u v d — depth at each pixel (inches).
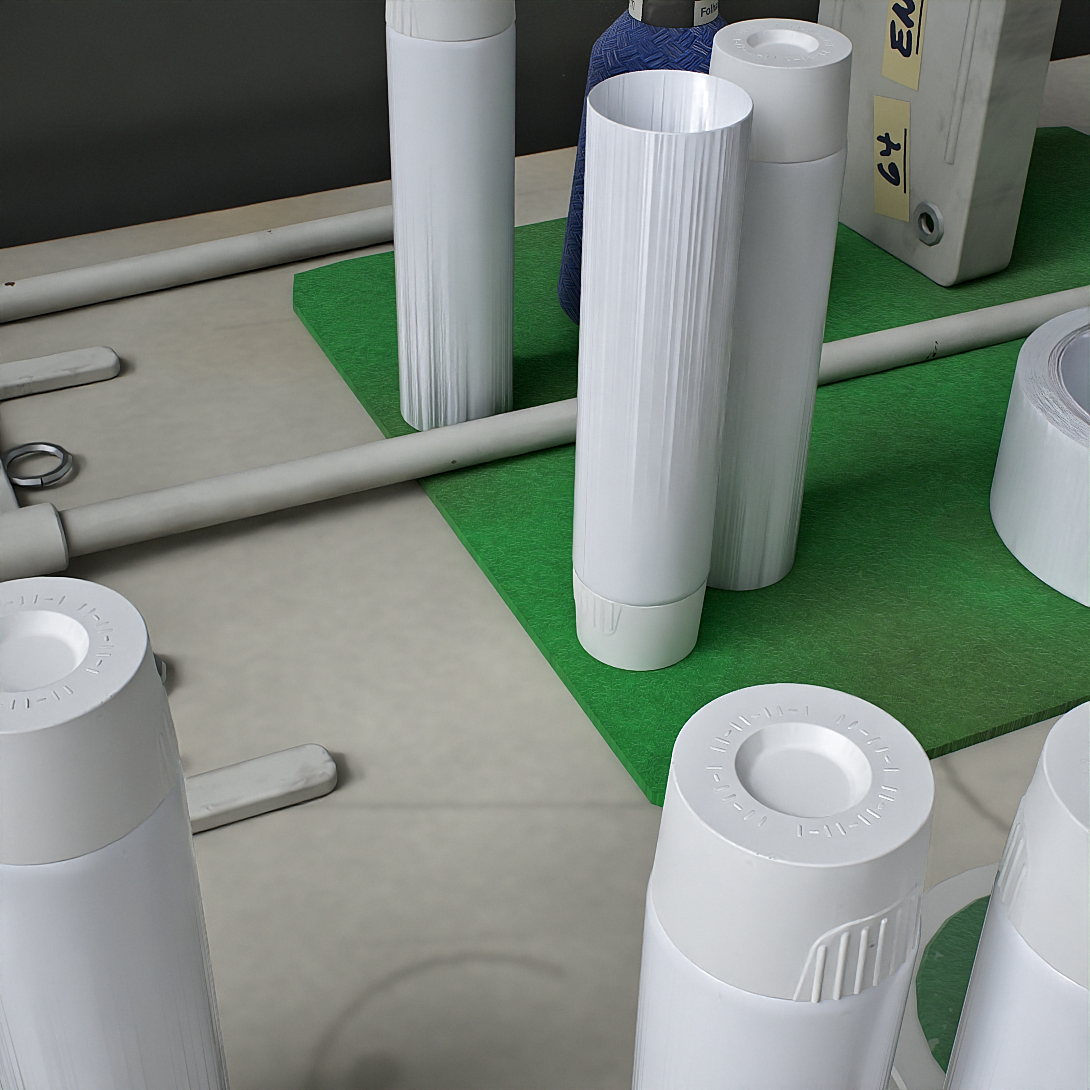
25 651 8.89
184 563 18.74
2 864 8.72
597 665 17.23
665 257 14.37
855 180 24.71
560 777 16.16
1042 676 17.20
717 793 7.99
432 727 16.69
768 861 7.68
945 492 19.78
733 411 16.93
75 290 22.98
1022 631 17.77
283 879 15.09
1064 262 24.46
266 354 22.36
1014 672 17.24
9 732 8.25
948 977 13.88
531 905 14.89
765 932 7.90
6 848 8.65
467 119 18.18
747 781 8.19
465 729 16.67
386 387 21.46
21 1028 9.50
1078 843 7.90
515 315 22.99
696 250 14.38
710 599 18.12
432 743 16.51
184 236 25.05
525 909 14.85
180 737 16.52
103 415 21.12
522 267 24.10
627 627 16.80
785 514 17.82
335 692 17.08
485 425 19.82
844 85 15.28
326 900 14.90
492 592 18.41
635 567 16.30
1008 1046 8.75
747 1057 8.38
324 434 20.85
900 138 23.58
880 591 18.27
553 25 27.90
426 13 17.55
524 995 14.11
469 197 18.71
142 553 18.87
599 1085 13.42
